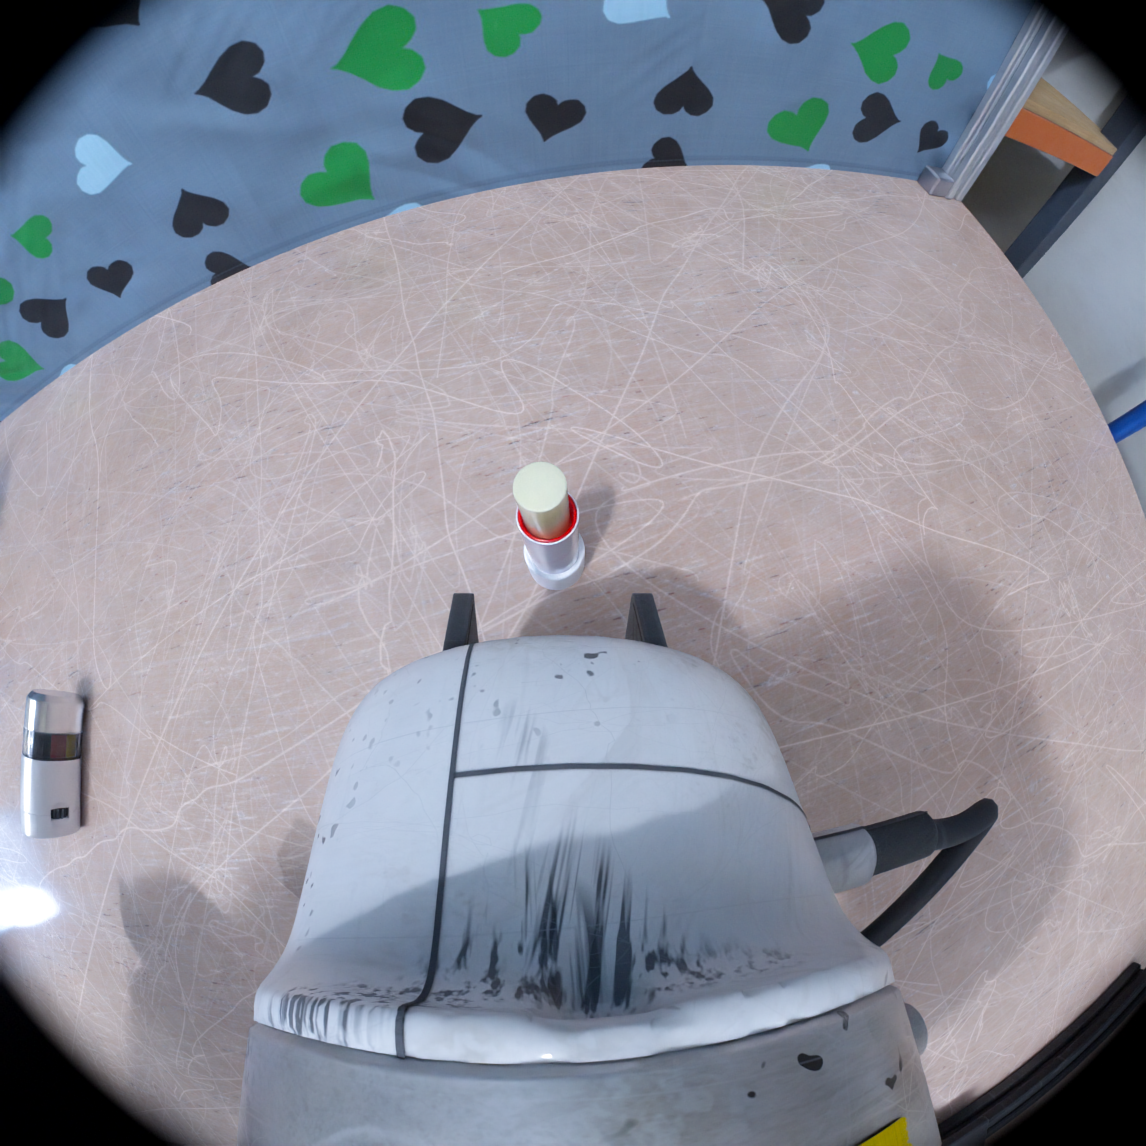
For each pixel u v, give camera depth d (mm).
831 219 229
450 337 202
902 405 195
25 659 161
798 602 172
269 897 141
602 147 218
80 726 150
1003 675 163
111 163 118
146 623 169
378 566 176
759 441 189
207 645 167
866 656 167
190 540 178
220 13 84
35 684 158
